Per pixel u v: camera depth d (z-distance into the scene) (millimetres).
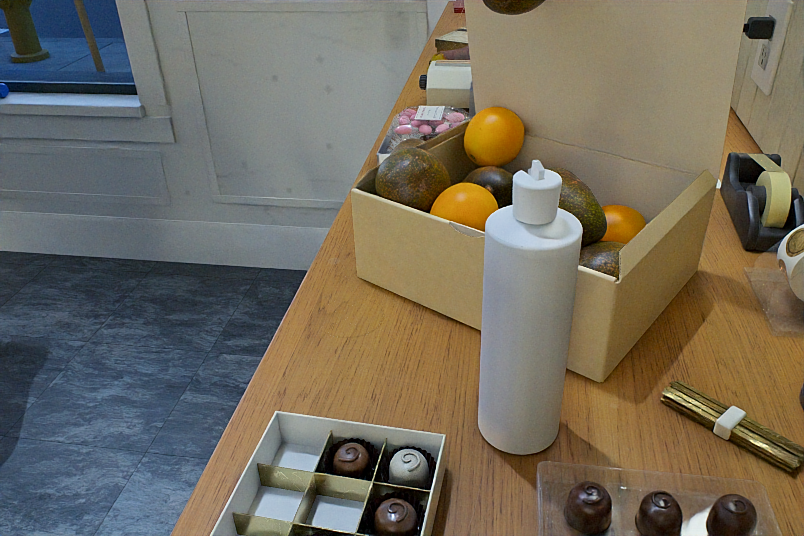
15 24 4959
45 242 2633
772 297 678
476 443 530
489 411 510
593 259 616
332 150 2240
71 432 1842
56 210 2561
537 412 494
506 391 488
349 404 571
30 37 5039
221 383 1988
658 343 624
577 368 591
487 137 746
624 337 589
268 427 506
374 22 2003
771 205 736
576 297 559
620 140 712
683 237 636
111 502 1640
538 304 443
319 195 2336
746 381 578
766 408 551
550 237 427
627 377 587
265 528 455
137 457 1758
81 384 2005
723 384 576
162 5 2084
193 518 480
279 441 530
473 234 607
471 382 589
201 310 2302
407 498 469
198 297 2368
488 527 466
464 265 625
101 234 2566
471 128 760
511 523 468
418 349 629
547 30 688
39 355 2127
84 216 2547
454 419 552
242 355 2093
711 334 633
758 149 985
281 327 665
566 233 432
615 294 536
